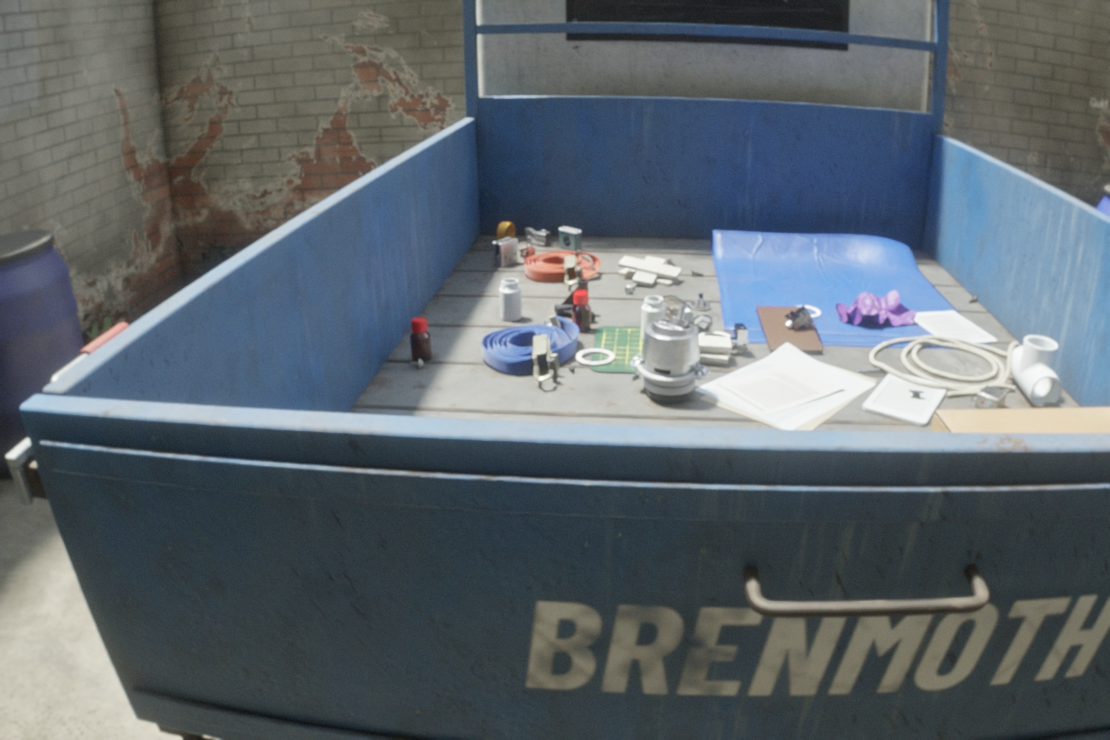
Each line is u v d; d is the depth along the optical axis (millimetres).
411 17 3607
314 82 3769
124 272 3682
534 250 2182
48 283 2431
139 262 3811
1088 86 3354
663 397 1421
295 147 3908
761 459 559
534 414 1390
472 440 575
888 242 2184
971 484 551
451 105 3761
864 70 2254
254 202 4043
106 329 3441
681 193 2378
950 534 569
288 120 3855
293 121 3856
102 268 3493
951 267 2108
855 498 558
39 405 615
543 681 662
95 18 3190
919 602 544
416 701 690
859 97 2289
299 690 704
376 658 673
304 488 600
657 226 2425
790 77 2291
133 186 3701
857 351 1629
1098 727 646
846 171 2297
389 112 3800
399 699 692
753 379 1505
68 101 3095
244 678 707
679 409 1403
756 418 1363
